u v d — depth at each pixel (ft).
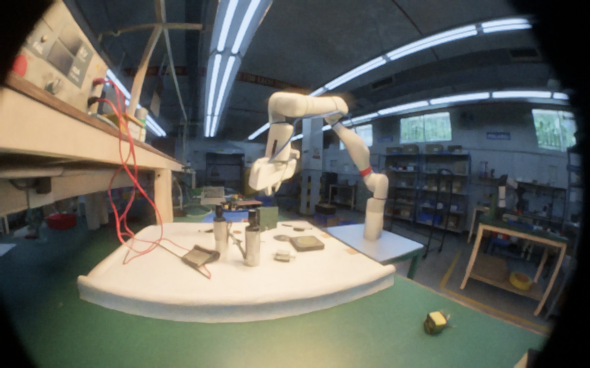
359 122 15.735
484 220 2.714
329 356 0.573
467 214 7.701
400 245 2.205
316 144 12.546
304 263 1.378
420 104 7.480
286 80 11.333
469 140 7.116
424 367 0.349
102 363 0.222
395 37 4.876
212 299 0.797
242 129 22.971
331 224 10.557
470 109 6.430
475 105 5.832
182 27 1.860
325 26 5.402
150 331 0.563
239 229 2.223
